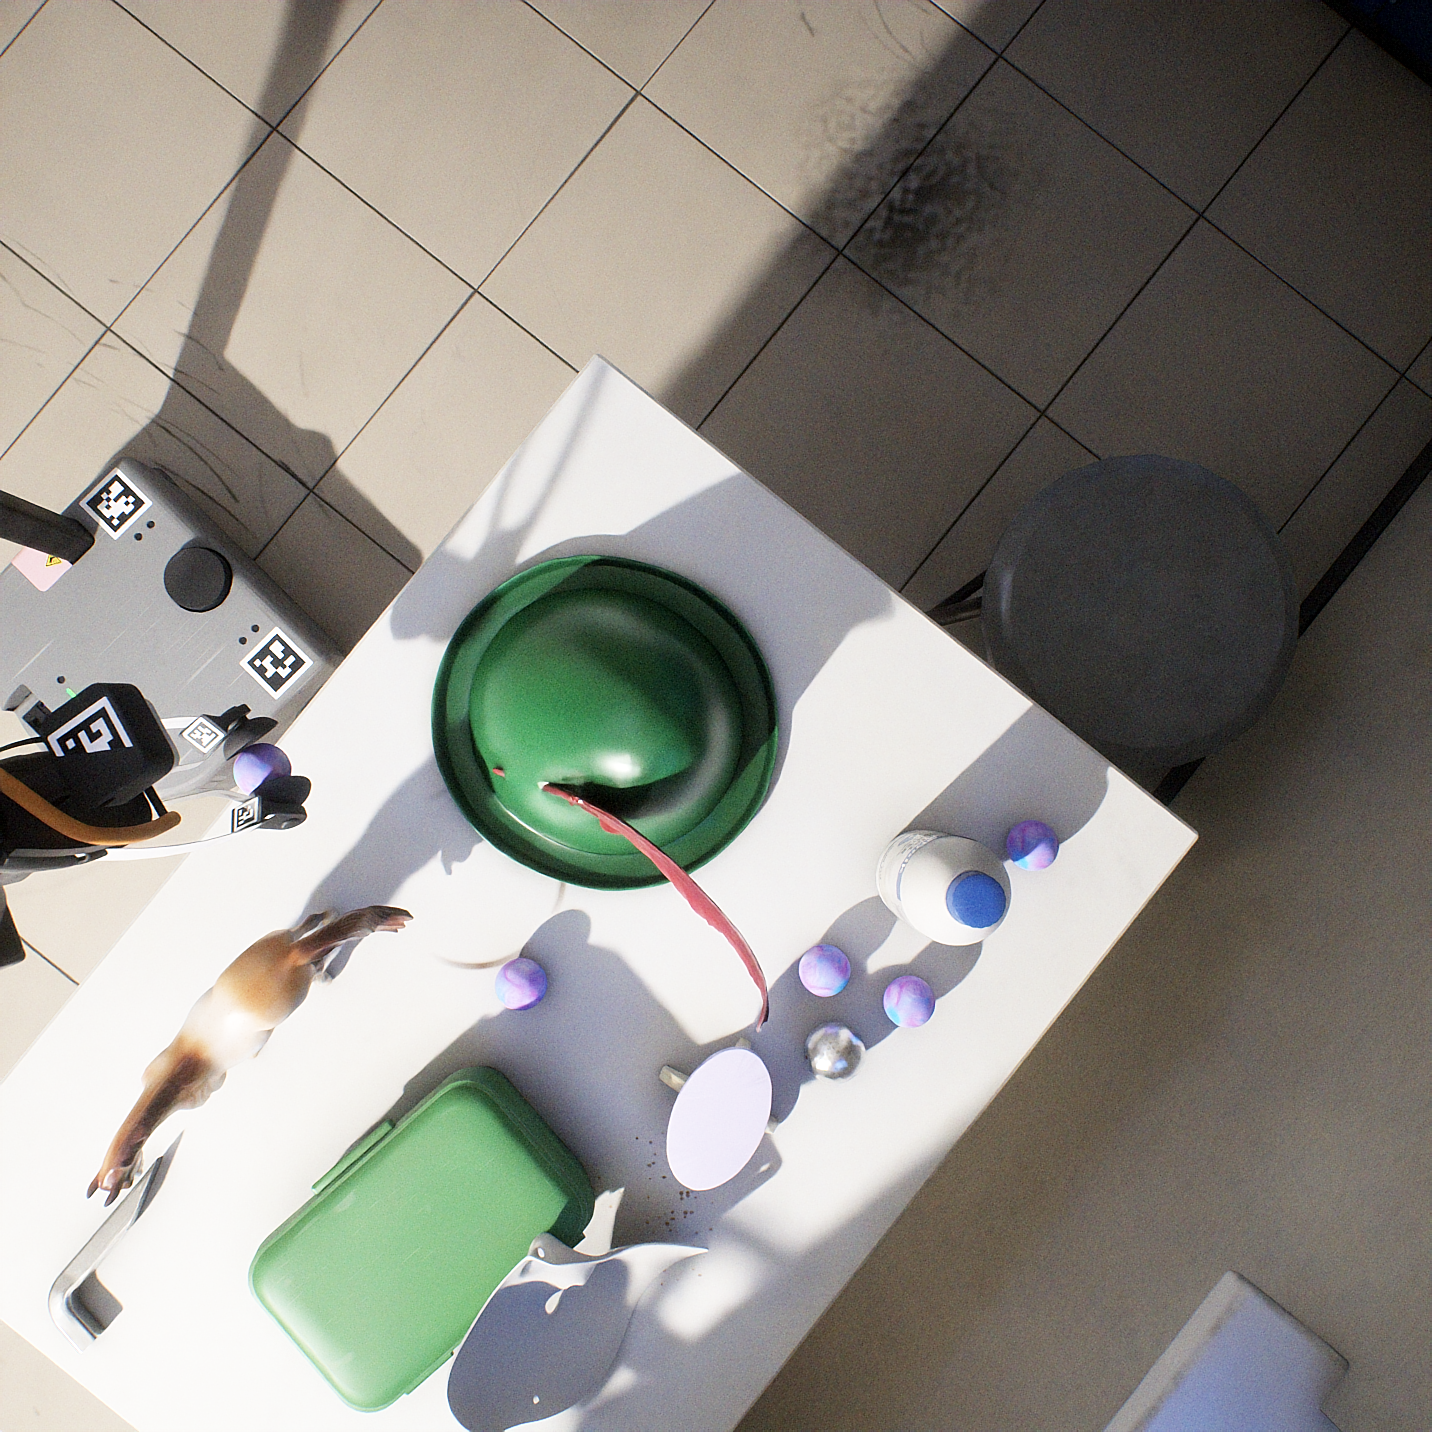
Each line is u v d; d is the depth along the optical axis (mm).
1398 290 1731
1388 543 1603
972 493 1715
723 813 955
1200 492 1253
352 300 1713
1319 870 1156
